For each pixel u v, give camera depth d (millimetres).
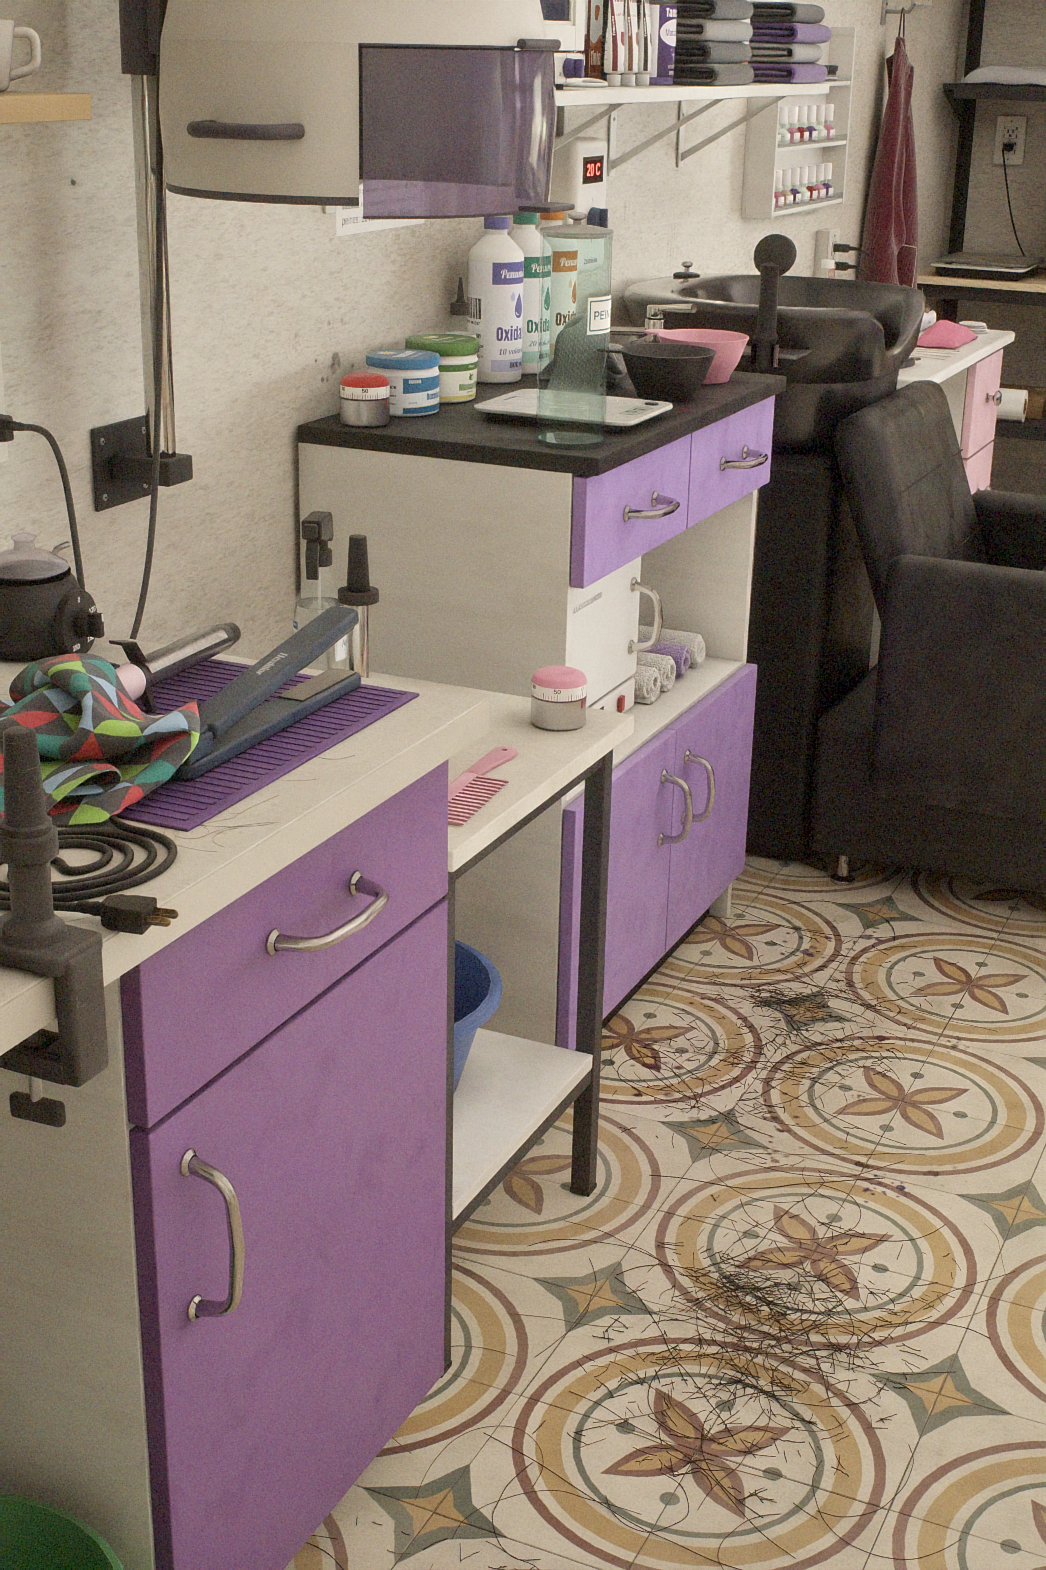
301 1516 1749
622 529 2484
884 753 3178
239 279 2337
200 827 1445
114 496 2175
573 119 3108
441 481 2433
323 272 2506
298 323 2473
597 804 2282
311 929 1582
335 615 1709
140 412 2204
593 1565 1868
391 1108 1777
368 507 2488
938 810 3255
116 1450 1531
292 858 1467
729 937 3188
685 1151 2572
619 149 3293
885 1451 2028
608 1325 2219
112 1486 1547
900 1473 1997
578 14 2524
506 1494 1957
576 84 2696
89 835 1410
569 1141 2589
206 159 1817
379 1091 1748
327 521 2311
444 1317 2104
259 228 2357
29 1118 1282
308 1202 1658
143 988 1374
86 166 2044
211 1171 1456
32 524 2065
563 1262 2332
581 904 2334
